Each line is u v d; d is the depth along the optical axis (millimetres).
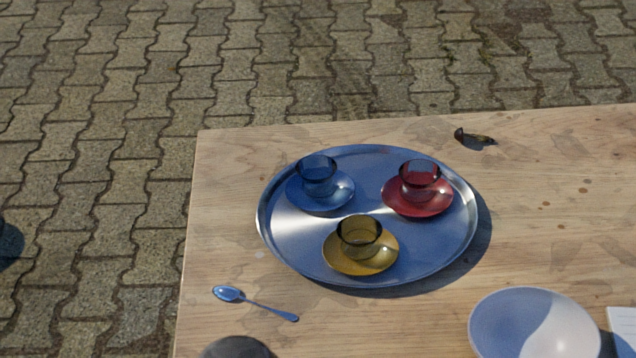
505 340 798
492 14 2502
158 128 2152
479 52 2343
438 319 832
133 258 1787
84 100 2274
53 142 2132
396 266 887
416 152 1015
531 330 806
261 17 2577
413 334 819
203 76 2332
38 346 1612
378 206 963
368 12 2560
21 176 2030
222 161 1052
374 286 847
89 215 1905
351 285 851
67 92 2311
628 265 872
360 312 845
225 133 1098
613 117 1073
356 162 1029
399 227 934
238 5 2648
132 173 2013
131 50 2468
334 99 2205
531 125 1070
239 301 867
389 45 2400
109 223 1877
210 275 898
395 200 961
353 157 1037
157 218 1880
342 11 2574
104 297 1703
